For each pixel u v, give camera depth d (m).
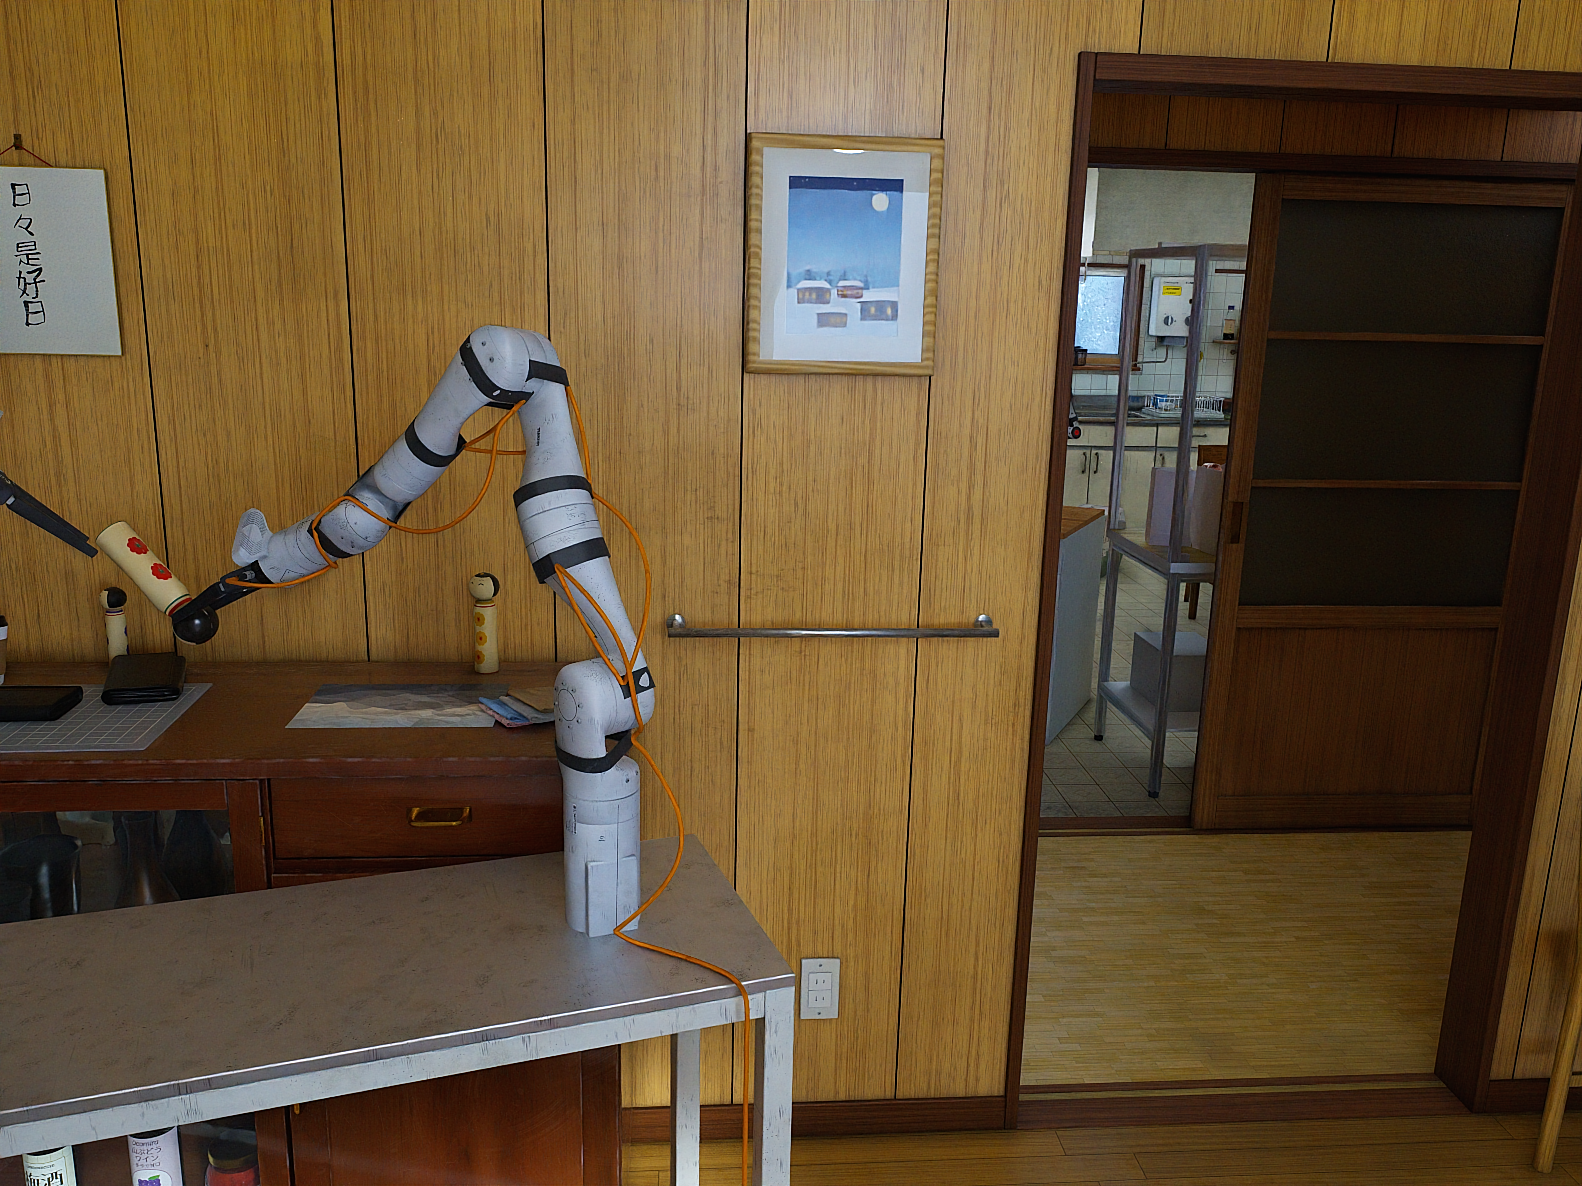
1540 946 2.576
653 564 2.237
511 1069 1.906
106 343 2.065
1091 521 4.887
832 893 2.414
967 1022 2.504
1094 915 3.443
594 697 1.480
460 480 2.174
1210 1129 2.573
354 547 1.705
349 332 2.102
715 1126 2.496
